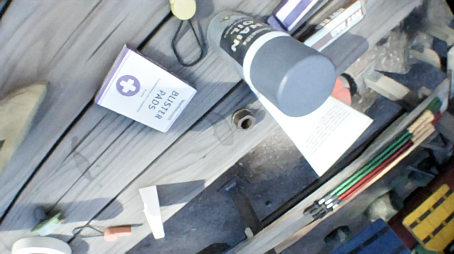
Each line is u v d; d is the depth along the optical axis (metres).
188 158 0.379
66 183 0.331
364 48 0.357
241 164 1.666
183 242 2.085
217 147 0.385
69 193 0.344
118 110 0.271
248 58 0.180
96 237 0.429
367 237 1.177
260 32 0.181
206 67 0.293
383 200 3.076
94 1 0.212
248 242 1.207
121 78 0.250
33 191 0.320
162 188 0.403
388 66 1.555
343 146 0.198
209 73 0.300
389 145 1.028
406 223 1.087
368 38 0.347
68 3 0.205
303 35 0.309
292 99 0.154
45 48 0.221
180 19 0.249
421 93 1.015
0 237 0.352
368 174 1.131
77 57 0.238
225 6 0.256
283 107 0.156
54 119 0.269
